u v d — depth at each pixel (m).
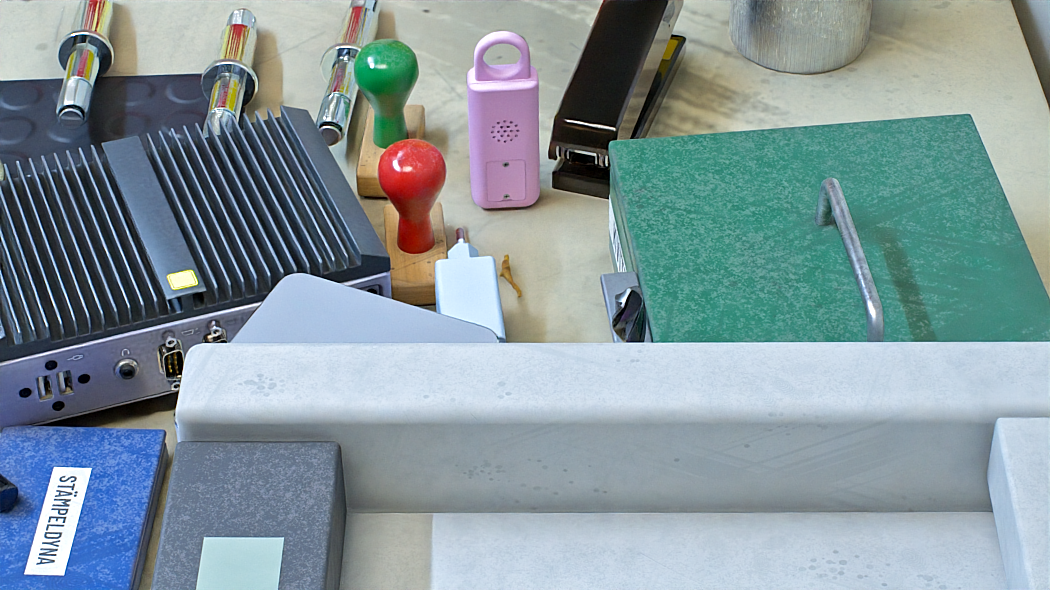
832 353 0.733
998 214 1.014
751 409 0.716
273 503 0.703
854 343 0.737
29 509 0.950
